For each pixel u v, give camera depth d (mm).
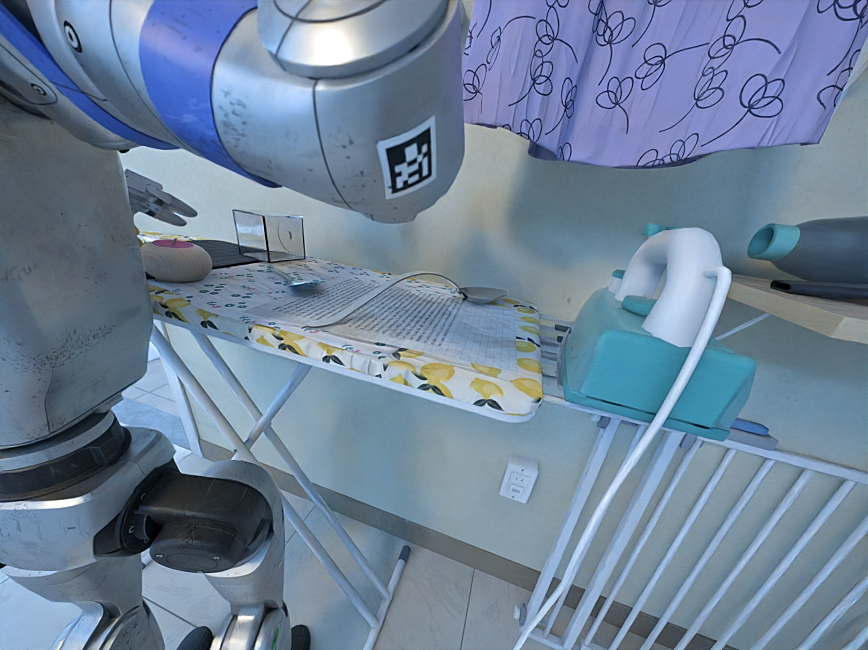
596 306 276
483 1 265
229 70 93
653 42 265
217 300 334
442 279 604
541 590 745
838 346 458
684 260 195
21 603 738
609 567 672
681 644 686
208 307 313
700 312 187
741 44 223
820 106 218
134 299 246
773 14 210
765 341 483
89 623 439
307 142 92
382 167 99
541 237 520
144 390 1494
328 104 84
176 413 1380
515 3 242
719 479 560
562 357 303
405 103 87
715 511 628
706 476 604
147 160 702
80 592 401
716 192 429
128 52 100
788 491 541
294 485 1064
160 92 100
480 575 929
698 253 191
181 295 334
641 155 291
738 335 491
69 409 227
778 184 408
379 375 265
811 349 469
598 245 499
